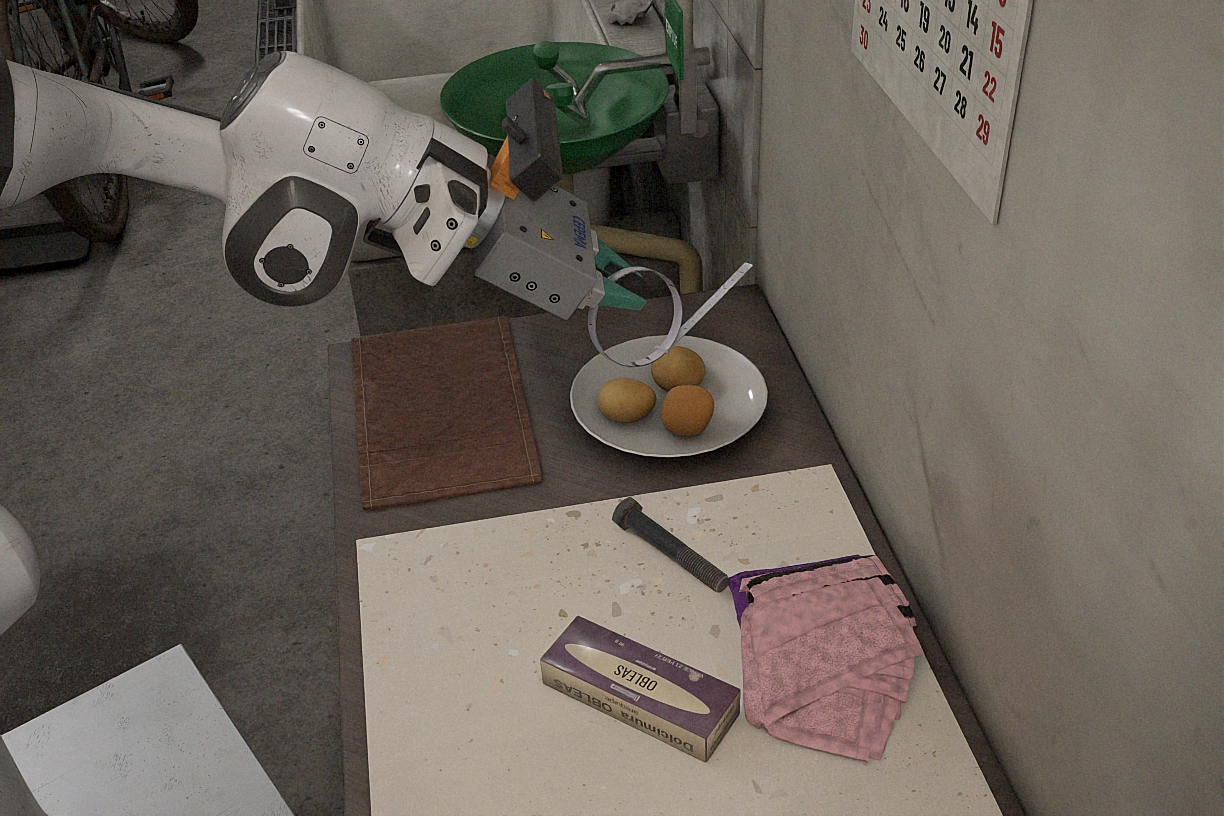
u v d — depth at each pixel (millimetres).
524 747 1077
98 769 1163
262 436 2589
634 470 1340
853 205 1209
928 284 1056
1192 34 657
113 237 3103
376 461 1362
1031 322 883
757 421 1360
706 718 1051
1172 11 670
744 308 1554
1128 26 713
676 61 1475
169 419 2643
